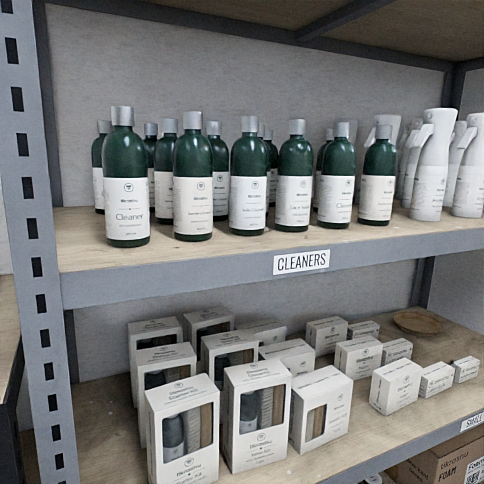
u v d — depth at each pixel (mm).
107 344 865
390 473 1082
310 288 1100
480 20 773
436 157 643
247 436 599
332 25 765
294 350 777
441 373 824
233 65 841
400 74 1059
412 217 687
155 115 792
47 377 365
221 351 681
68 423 386
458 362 878
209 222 479
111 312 852
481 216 741
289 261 465
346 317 1197
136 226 434
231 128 874
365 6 664
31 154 315
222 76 836
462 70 1104
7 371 411
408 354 953
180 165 451
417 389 796
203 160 451
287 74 905
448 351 1011
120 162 411
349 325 1045
